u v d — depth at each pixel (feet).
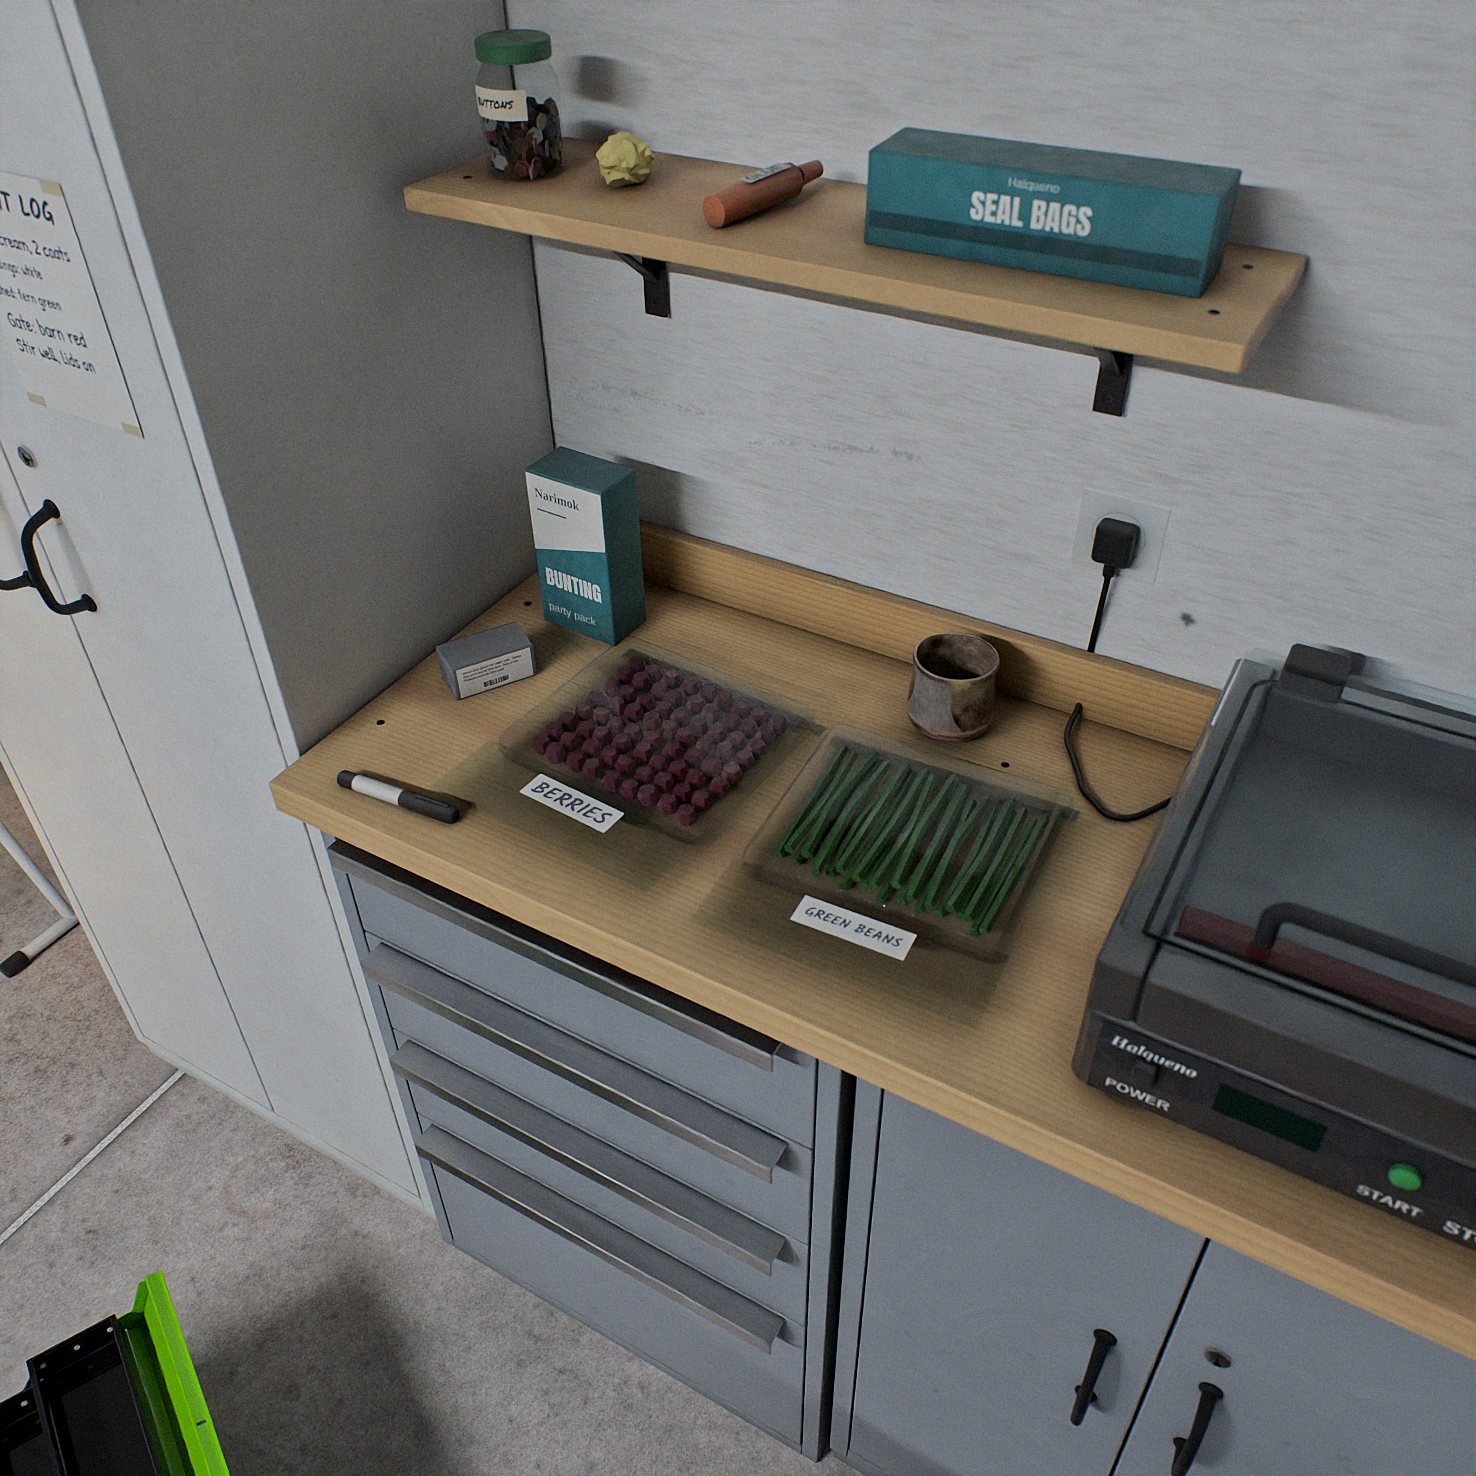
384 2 3.596
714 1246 4.388
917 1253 4.024
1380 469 3.465
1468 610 3.556
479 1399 5.509
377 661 4.434
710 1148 4.016
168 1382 4.994
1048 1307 3.819
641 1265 4.847
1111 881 3.747
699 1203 4.431
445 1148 5.240
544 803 3.906
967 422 4.009
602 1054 4.238
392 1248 6.041
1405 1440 3.320
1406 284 3.188
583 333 4.579
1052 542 4.095
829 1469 5.278
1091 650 4.227
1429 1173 2.745
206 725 4.449
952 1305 4.094
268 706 4.171
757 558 4.694
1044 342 3.740
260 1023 5.779
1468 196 3.021
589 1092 4.464
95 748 5.020
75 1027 7.051
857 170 3.734
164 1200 6.245
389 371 4.055
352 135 3.642
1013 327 3.051
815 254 3.286
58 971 7.357
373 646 4.392
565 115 4.121
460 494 4.545
